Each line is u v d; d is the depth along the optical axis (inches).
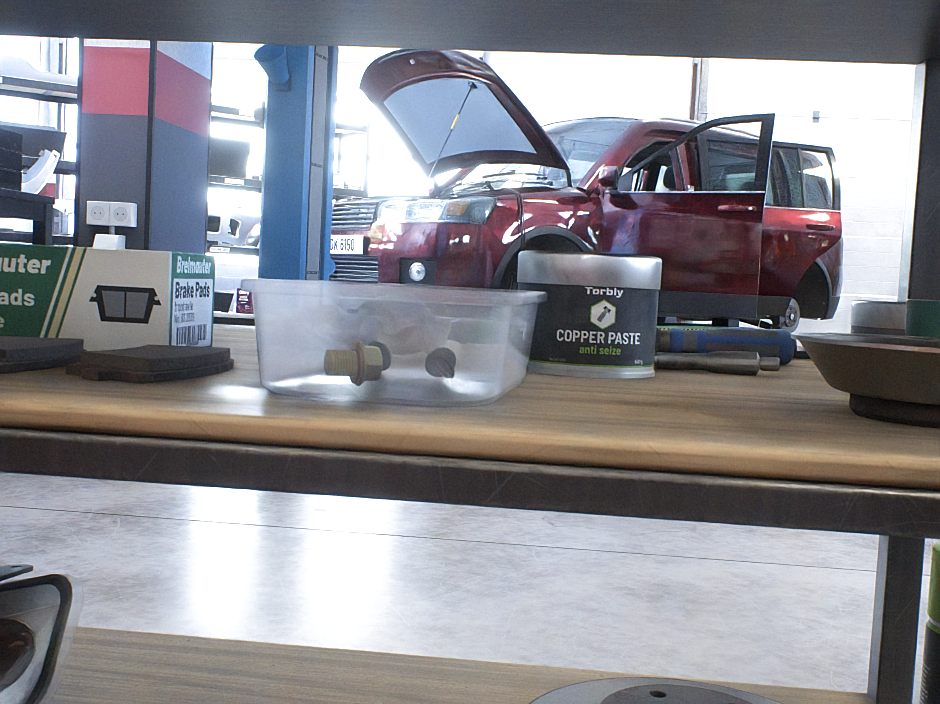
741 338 35.19
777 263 285.80
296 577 70.80
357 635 60.06
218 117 345.21
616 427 17.52
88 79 147.71
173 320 26.16
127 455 16.66
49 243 146.55
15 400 17.11
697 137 286.19
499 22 38.01
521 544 82.86
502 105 248.93
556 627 63.26
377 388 21.63
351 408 18.21
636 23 37.13
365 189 351.03
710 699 36.51
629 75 396.47
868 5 33.36
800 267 287.64
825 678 57.09
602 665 57.31
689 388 25.22
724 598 71.06
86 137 148.23
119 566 71.23
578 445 16.17
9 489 92.98
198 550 76.25
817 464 15.84
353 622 62.26
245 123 350.34
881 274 388.33
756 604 70.06
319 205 169.44
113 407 16.93
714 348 35.35
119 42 146.98
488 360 30.79
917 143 40.46
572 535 86.71
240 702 38.65
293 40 42.74
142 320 25.86
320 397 19.57
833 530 15.71
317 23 39.60
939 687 27.80
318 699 39.29
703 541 86.98
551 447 16.21
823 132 387.39
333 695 39.73
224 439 16.74
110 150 148.01
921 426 19.86
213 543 78.40
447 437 16.36
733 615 67.41
